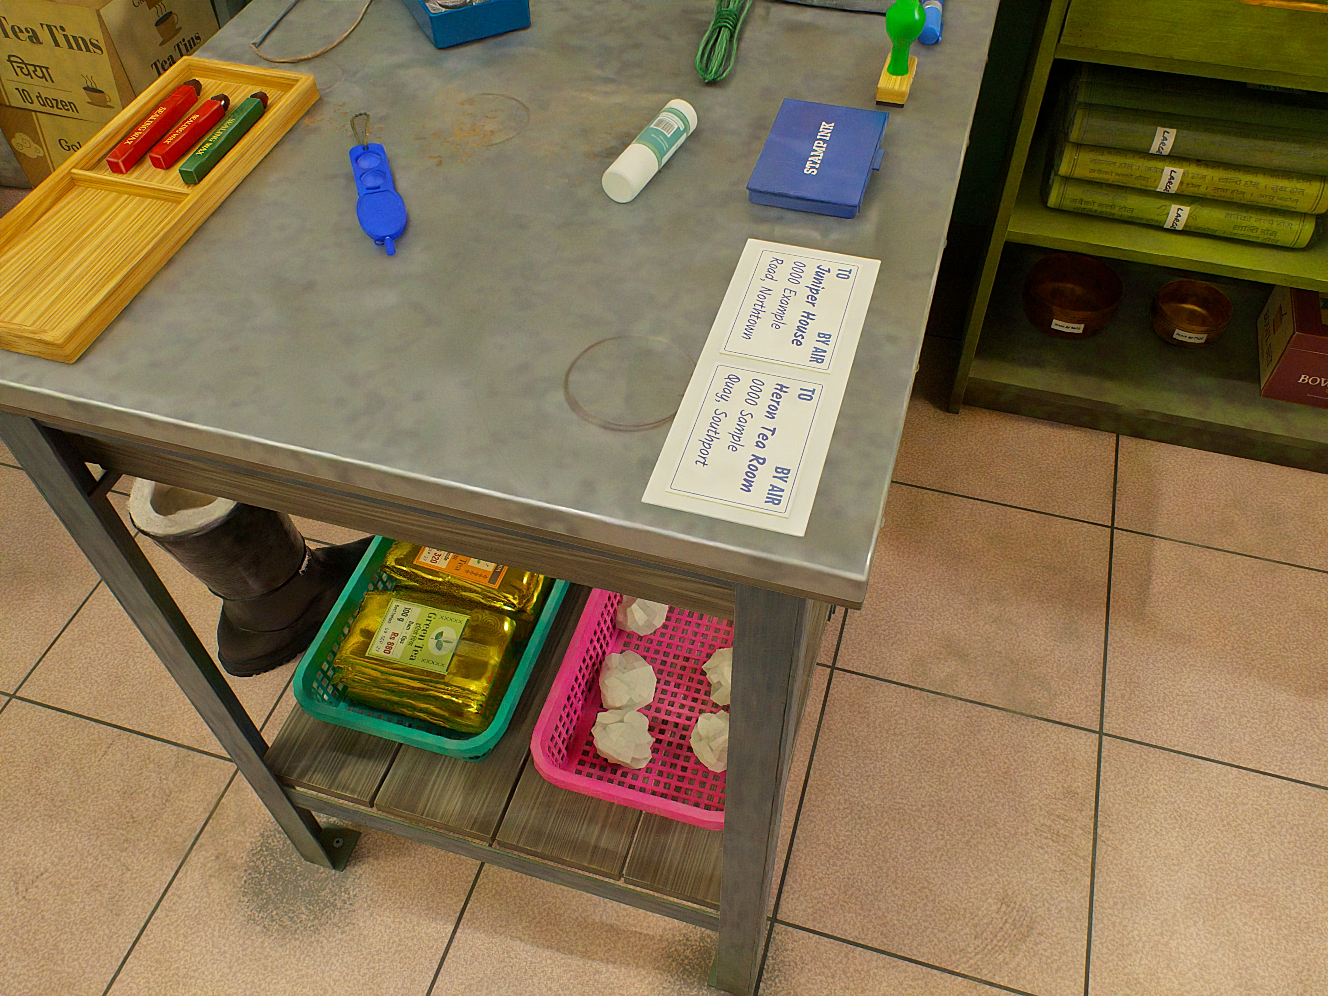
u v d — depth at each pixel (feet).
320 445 1.944
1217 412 5.281
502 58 2.788
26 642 4.879
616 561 2.253
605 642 3.864
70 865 4.226
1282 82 4.002
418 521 2.361
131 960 3.995
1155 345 5.587
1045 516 5.228
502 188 2.429
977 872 4.144
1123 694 4.614
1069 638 4.794
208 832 4.301
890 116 2.585
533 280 2.224
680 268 2.240
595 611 3.760
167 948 4.020
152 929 4.065
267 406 2.009
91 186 2.423
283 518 4.282
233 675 4.743
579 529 1.866
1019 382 5.436
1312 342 5.027
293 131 2.590
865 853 4.199
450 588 3.782
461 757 3.632
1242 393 5.359
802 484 1.860
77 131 6.371
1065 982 3.888
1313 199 4.435
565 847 3.466
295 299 2.200
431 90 2.696
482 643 3.562
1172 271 5.913
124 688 4.720
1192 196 4.646
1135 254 4.697
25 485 5.471
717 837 3.478
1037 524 5.198
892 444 1.921
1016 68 5.377
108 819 4.342
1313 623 4.820
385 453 1.929
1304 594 4.918
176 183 2.432
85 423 2.089
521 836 3.492
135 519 3.952
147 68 6.027
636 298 2.183
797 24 2.871
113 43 5.768
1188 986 3.872
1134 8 3.936
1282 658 4.710
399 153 2.524
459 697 3.569
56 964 3.991
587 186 2.428
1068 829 4.245
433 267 2.257
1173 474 5.380
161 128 2.537
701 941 4.001
